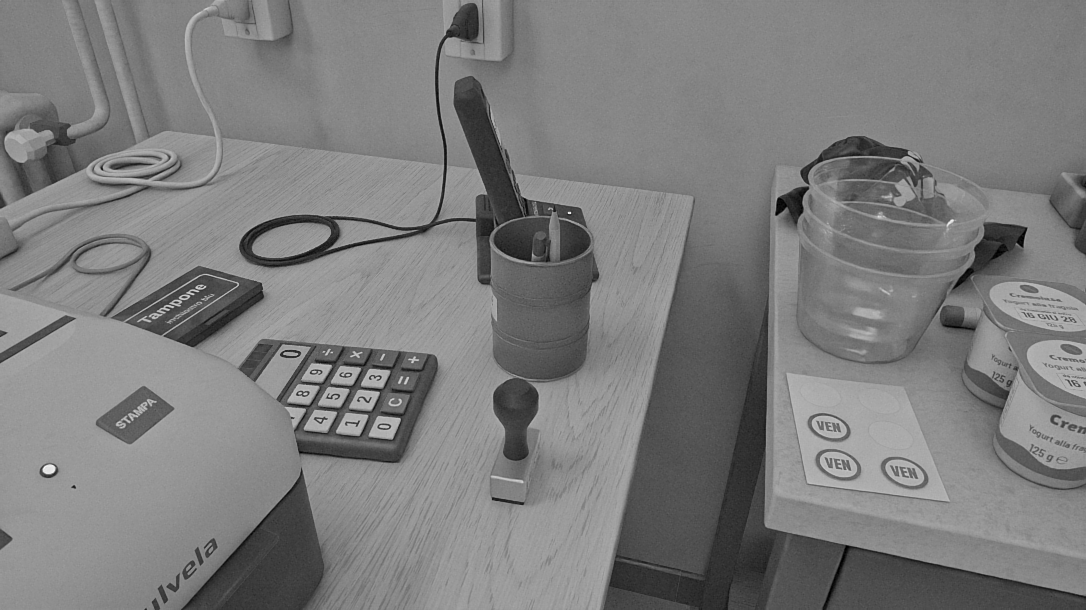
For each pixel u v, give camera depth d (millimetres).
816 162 682
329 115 943
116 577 257
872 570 452
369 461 470
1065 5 679
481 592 390
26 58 1021
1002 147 756
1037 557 377
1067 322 429
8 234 678
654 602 1254
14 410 279
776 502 403
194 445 297
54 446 274
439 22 841
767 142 816
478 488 452
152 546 270
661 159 858
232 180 838
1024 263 624
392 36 865
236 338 580
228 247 705
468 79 605
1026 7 687
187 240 715
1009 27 699
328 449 467
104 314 600
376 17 858
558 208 743
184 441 295
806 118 791
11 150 904
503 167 617
